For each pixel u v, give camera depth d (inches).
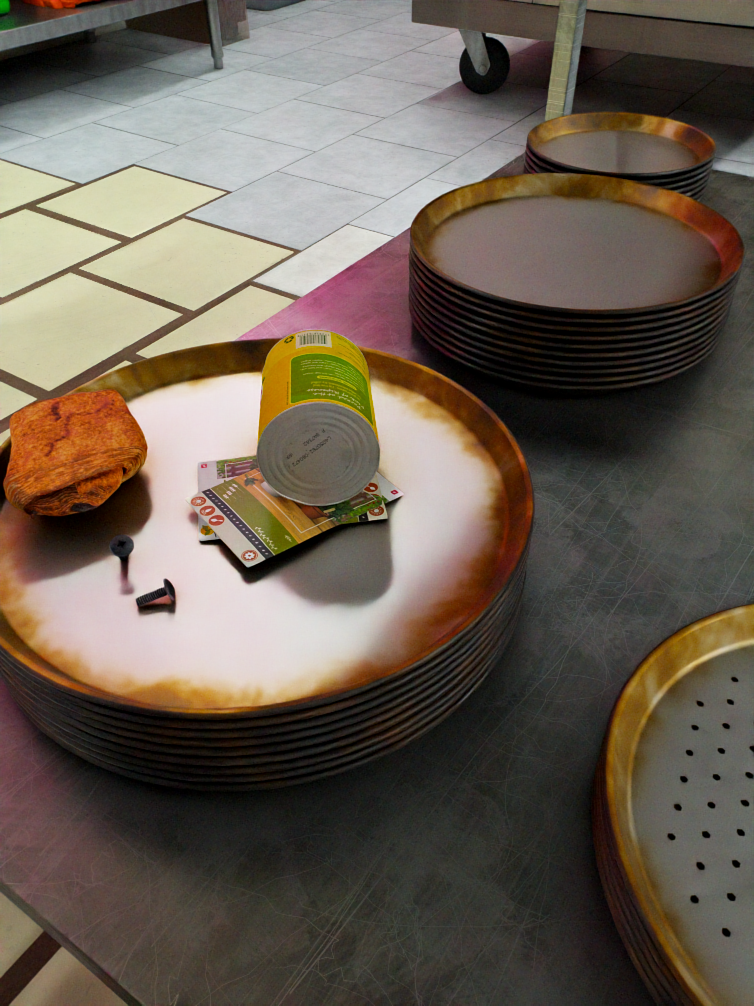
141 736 16.83
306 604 19.09
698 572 23.33
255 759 17.11
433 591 19.35
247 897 16.75
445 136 88.97
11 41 85.14
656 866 15.82
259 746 16.94
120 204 75.89
